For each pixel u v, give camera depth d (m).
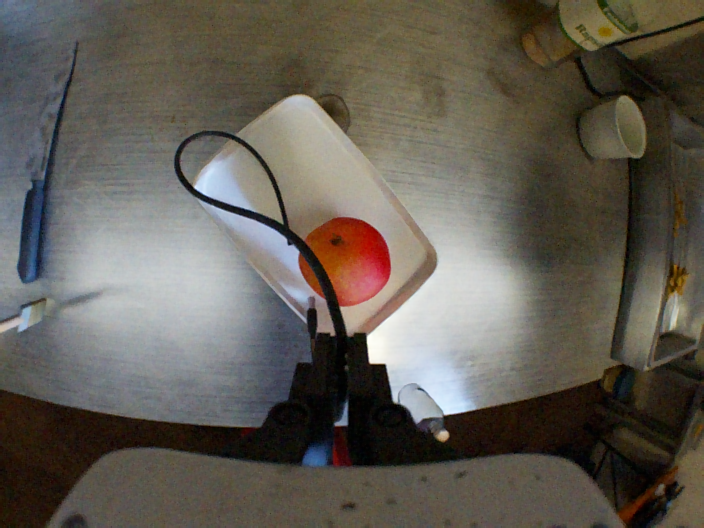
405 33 0.354
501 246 0.410
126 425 1.169
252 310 0.359
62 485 1.114
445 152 0.381
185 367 0.350
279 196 0.280
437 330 0.405
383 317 0.304
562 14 0.291
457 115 0.379
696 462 0.945
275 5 0.321
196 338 0.349
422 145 0.374
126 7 0.282
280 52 0.331
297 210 0.288
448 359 0.414
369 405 0.086
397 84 0.360
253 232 0.284
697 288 0.497
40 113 0.273
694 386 0.986
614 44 0.355
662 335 0.552
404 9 0.350
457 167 0.386
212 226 0.340
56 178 0.294
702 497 0.819
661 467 1.169
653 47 0.363
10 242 0.286
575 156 0.424
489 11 0.372
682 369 1.177
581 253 0.445
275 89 0.335
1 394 1.010
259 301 0.359
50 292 0.306
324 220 0.294
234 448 0.072
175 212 0.330
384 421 0.079
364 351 0.107
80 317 0.318
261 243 0.286
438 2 0.357
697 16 0.235
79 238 0.309
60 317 0.312
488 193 0.398
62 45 0.269
